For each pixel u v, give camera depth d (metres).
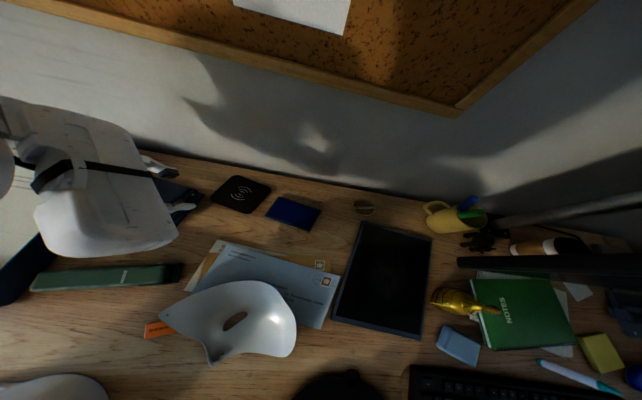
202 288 0.303
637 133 0.236
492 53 0.163
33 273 0.268
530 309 0.387
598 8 0.138
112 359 0.256
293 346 0.276
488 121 0.245
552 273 0.189
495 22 0.144
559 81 0.189
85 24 0.189
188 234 0.341
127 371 0.254
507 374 0.348
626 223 0.510
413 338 0.335
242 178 0.402
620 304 0.457
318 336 0.314
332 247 0.385
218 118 0.299
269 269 0.337
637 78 0.178
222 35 0.174
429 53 0.169
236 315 0.304
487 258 0.240
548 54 0.168
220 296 0.294
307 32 0.164
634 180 0.327
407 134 0.284
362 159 0.362
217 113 0.288
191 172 0.393
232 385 0.268
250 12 0.155
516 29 0.146
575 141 0.260
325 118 0.272
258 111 0.274
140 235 0.172
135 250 0.186
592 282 0.239
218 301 0.292
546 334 0.371
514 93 0.206
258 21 0.161
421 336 0.339
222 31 0.171
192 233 0.343
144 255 0.314
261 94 0.245
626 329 0.435
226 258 0.328
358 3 0.143
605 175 0.323
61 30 0.197
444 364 0.334
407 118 0.255
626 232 0.575
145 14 0.165
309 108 0.258
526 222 0.413
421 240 0.424
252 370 0.280
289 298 0.323
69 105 0.310
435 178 0.399
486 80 0.182
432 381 0.299
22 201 0.304
